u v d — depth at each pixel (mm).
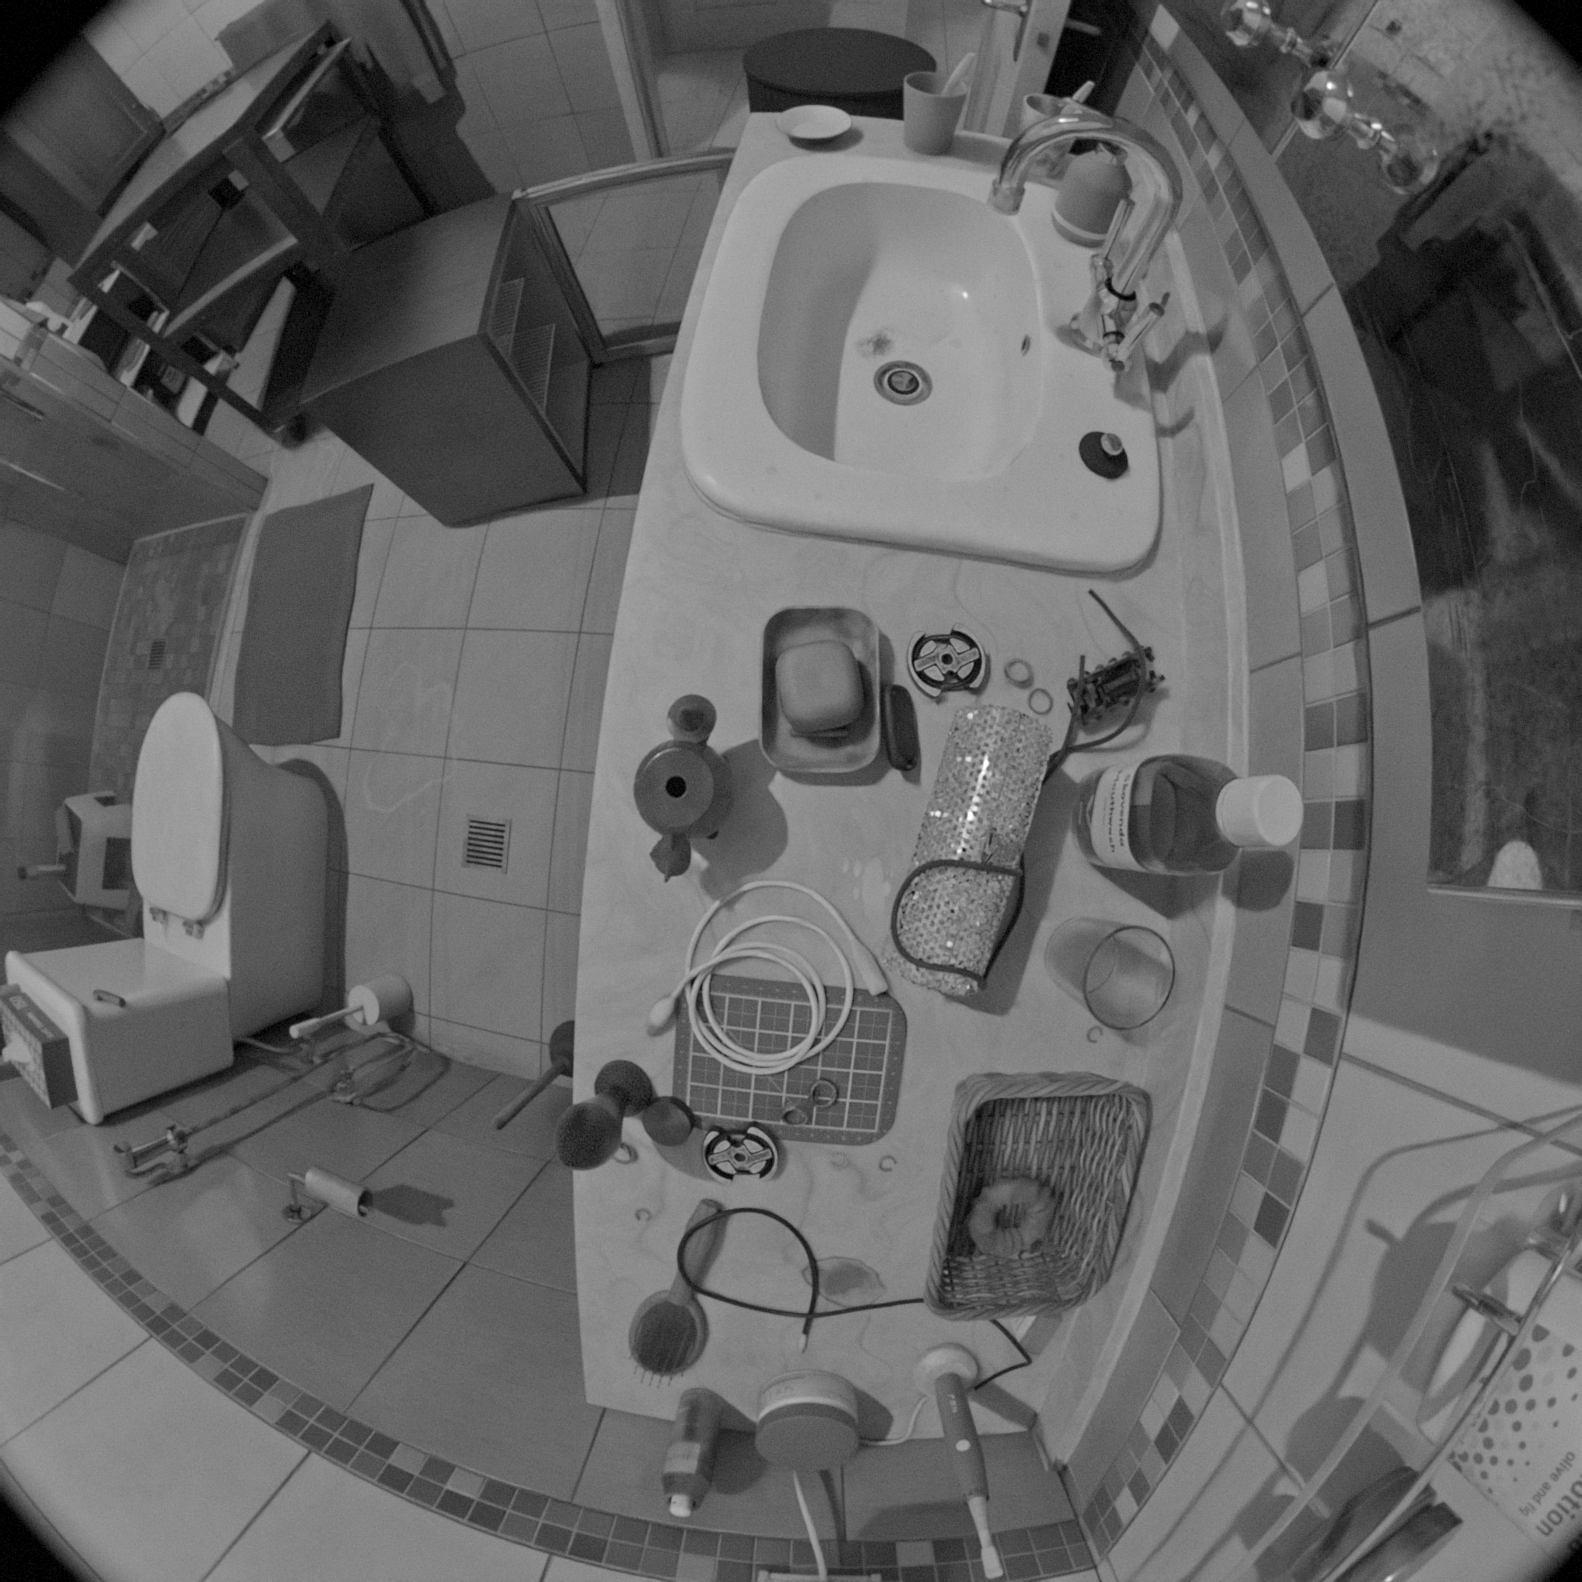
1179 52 300
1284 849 374
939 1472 428
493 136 1122
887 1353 481
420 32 608
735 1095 489
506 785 1363
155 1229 429
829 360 629
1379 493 267
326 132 809
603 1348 481
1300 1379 209
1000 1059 492
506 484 1257
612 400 1395
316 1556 152
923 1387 461
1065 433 487
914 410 630
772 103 992
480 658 1373
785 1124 488
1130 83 429
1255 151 274
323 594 1375
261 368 1418
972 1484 316
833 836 498
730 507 491
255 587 1375
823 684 456
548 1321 603
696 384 490
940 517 484
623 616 504
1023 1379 478
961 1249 480
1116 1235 412
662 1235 486
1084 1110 486
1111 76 469
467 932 1351
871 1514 372
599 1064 492
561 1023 1344
